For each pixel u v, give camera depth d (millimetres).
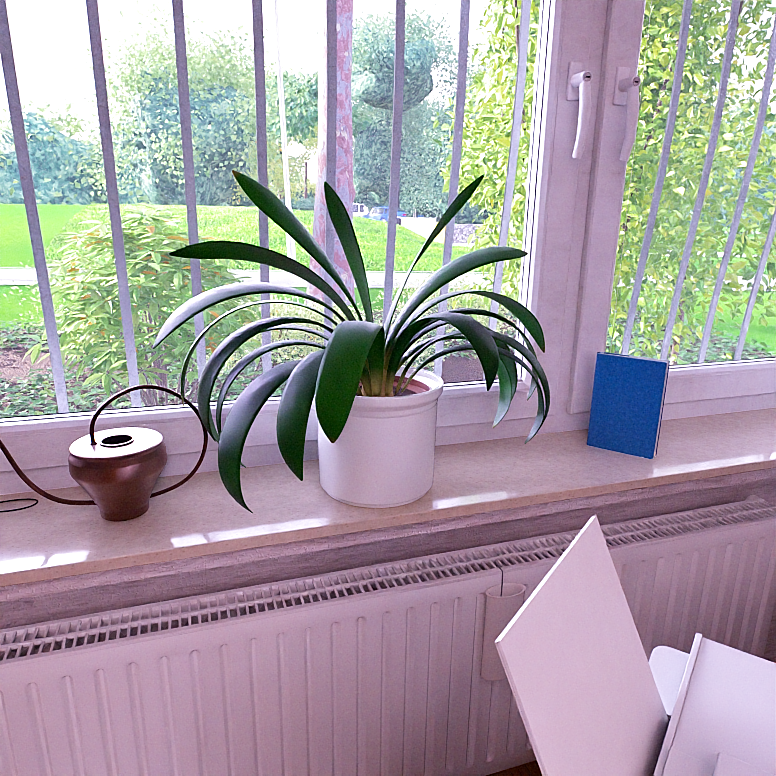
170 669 1033
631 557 1314
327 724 1169
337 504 1082
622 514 1481
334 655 1143
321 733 1170
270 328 1037
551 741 399
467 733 1295
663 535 1356
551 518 1412
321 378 813
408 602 1154
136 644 1001
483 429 1400
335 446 1055
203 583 1175
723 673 565
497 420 1208
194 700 1066
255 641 1078
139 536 965
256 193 983
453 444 1377
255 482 1167
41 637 1031
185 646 1028
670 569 1363
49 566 881
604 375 1325
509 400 1188
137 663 1009
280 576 1225
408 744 1257
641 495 1272
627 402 1309
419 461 1068
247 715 1105
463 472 1226
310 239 1019
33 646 987
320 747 1178
